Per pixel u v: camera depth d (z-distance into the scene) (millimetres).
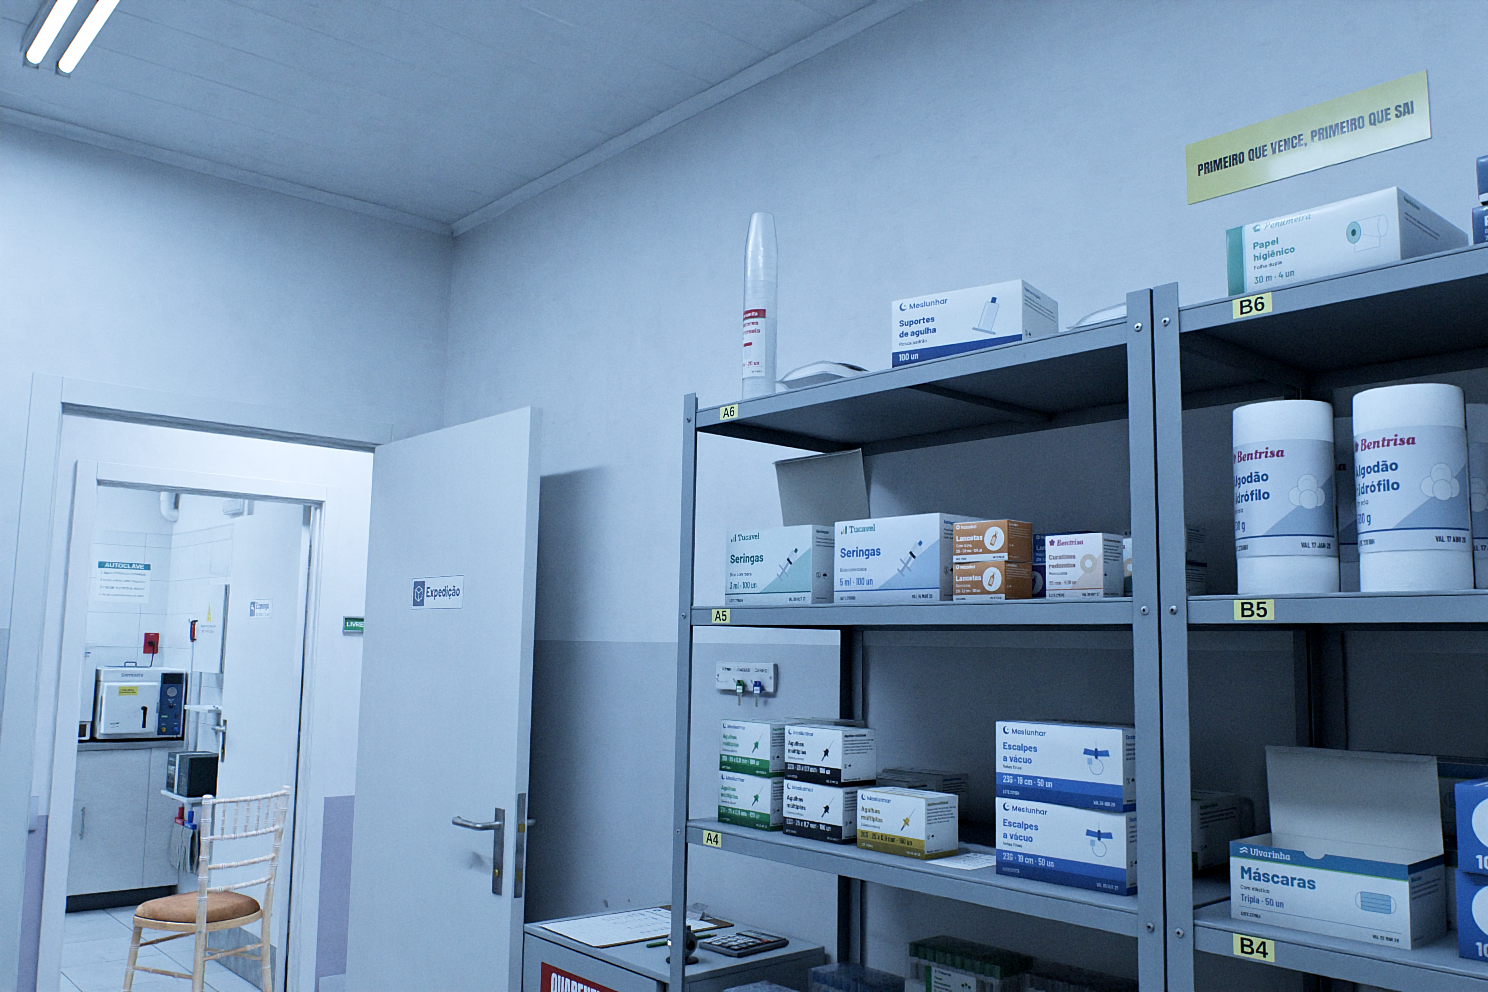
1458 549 1221
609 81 2785
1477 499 1320
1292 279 1350
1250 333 1488
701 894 2603
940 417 2069
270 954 4957
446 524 3172
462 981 2894
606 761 2913
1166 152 1920
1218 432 1810
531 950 2403
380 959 3230
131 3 2459
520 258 3463
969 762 2100
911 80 2360
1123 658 1894
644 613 2853
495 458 3008
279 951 4911
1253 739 1724
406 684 3261
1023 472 2073
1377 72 1677
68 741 4351
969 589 1639
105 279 3102
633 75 2753
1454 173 1589
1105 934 1871
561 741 3068
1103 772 1473
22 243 2978
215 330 3281
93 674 6468
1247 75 1826
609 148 3136
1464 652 1527
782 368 2566
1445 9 1615
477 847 2898
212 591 6243
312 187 3467
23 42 2589
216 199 3310
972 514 2147
